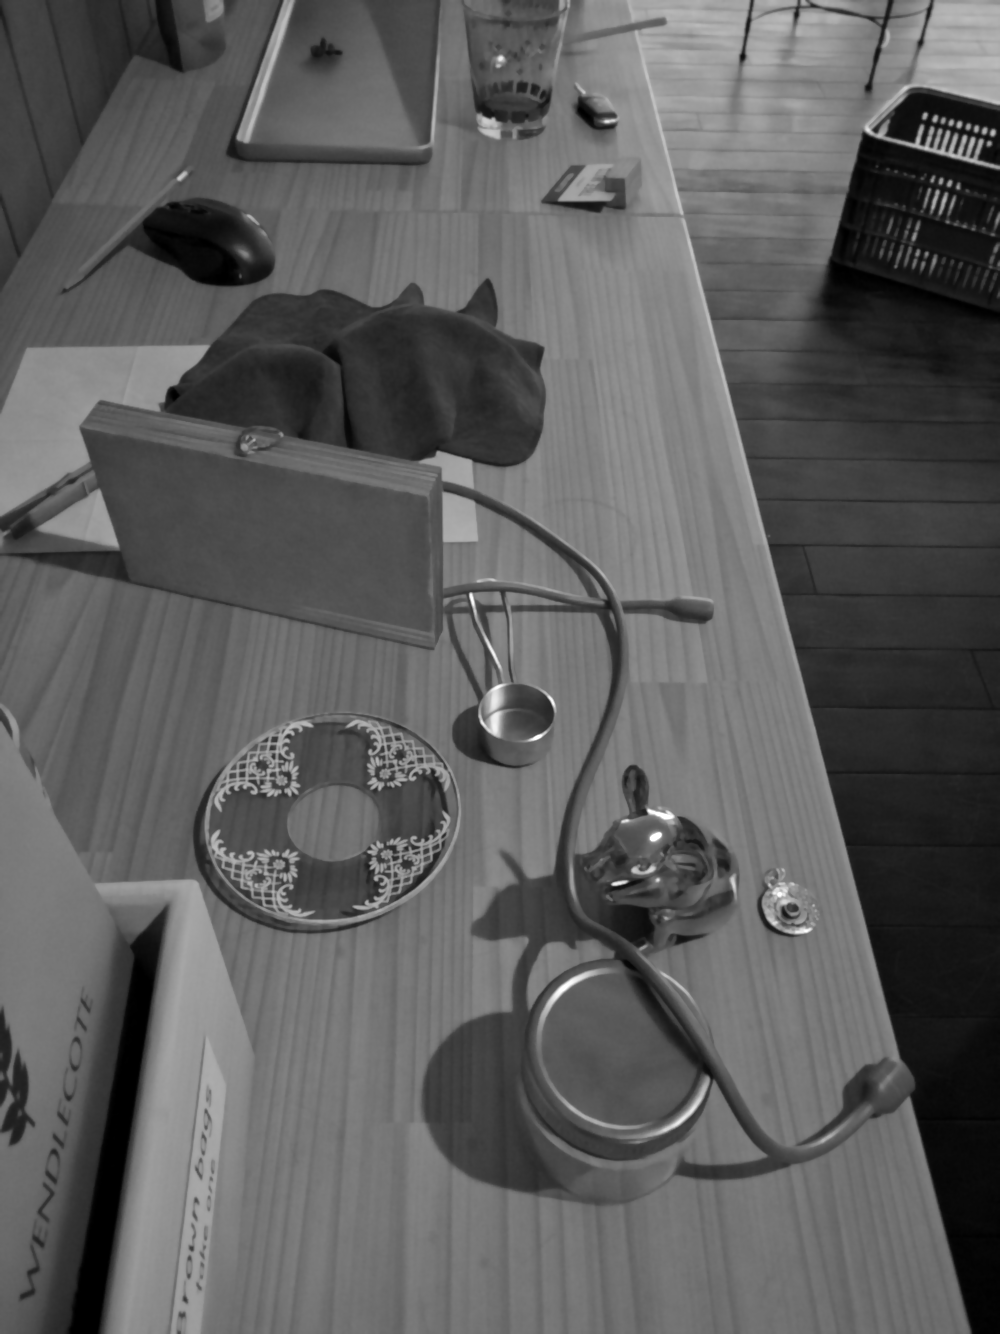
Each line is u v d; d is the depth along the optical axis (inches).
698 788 20.83
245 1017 17.62
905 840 62.55
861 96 134.32
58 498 25.32
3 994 9.95
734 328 98.43
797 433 88.16
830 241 109.63
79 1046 11.64
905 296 102.83
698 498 26.57
